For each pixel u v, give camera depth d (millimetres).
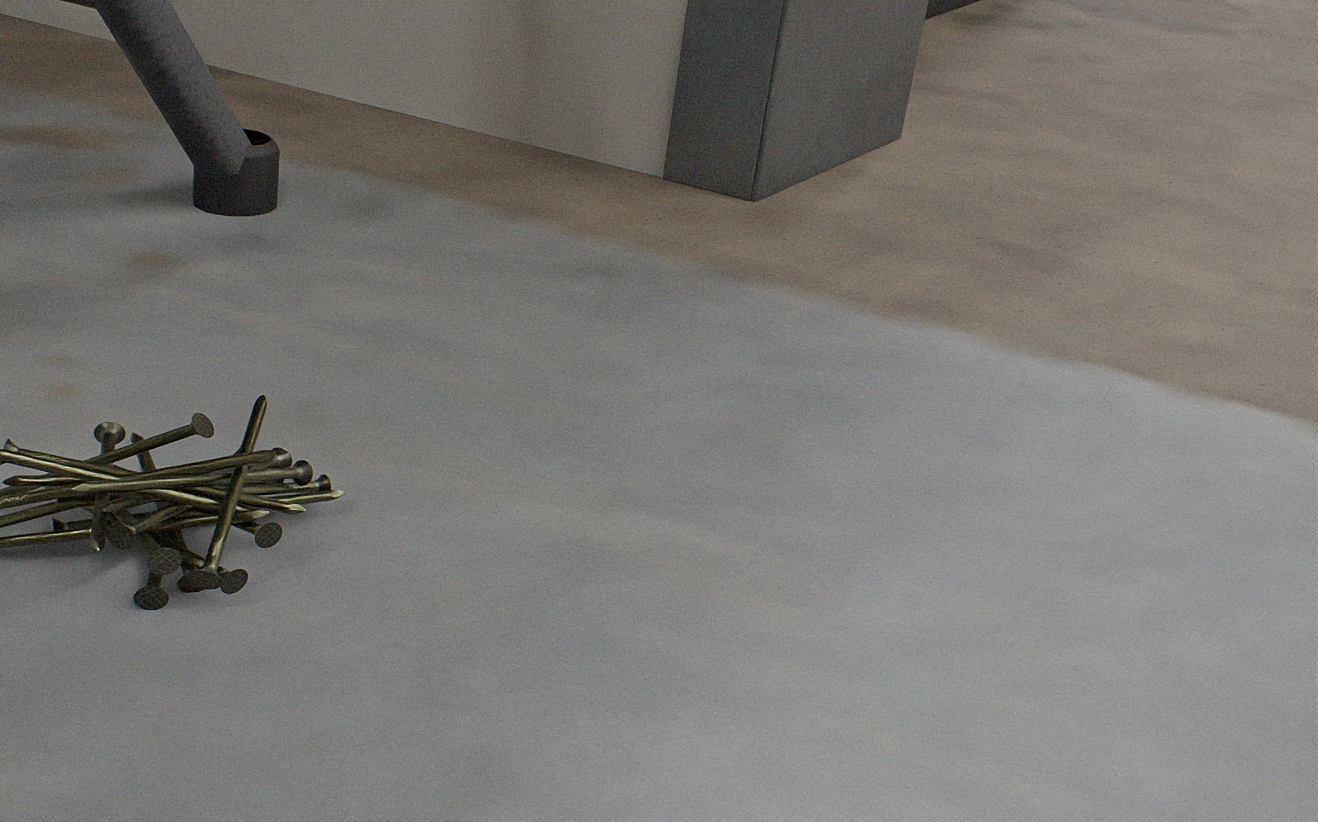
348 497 678
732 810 539
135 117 1025
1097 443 777
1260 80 1328
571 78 1023
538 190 983
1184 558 697
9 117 1005
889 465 741
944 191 1045
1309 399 839
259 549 640
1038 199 1049
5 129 988
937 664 617
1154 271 965
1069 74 1293
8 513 645
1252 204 1078
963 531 699
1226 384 845
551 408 757
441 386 766
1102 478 749
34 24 1161
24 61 1094
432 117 1069
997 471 746
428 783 536
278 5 1086
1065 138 1158
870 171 1064
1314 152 1183
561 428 742
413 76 1065
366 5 1061
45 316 788
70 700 555
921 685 605
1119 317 904
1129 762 579
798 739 573
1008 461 755
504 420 744
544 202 968
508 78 1039
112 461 628
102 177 939
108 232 876
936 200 1031
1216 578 686
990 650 628
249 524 623
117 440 657
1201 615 662
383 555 644
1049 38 1377
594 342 819
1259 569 695
